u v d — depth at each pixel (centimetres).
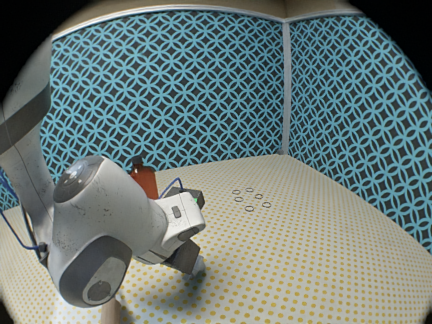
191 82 85.6
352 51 53.3
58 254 16.5
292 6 81.9
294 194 78.0
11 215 67.2
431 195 39.5
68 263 16.7
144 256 26.6
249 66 89.7
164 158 99.3
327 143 87.2
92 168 17.6
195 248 38.1
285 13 90.5
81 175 17.1
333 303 36.6
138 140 90.5
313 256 49.7
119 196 19.7
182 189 35.8
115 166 20.4
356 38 47.2
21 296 31.8
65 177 17.8
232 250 53.5
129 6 63.7
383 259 44.5
